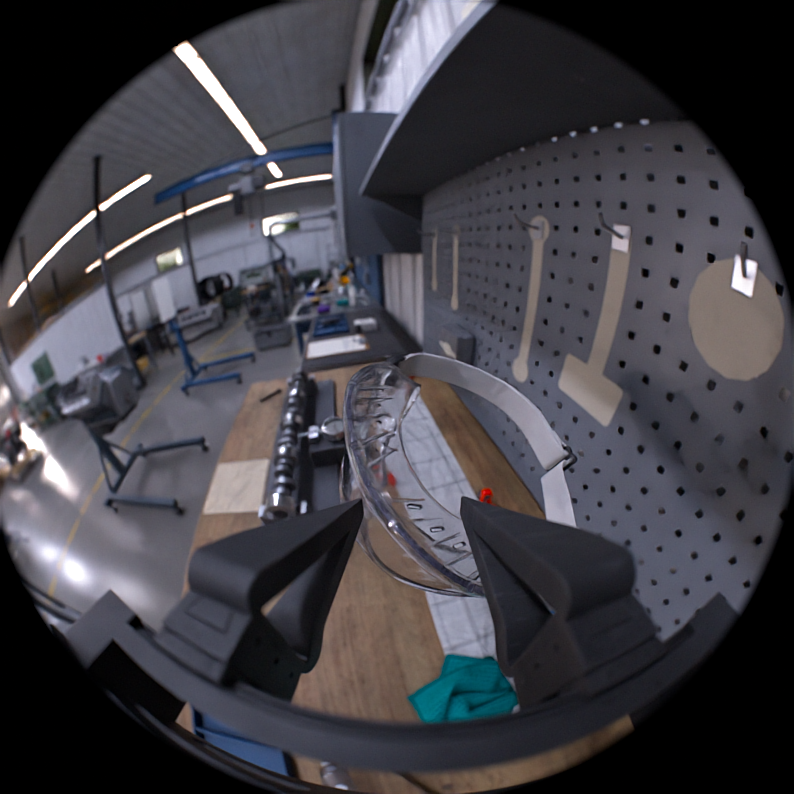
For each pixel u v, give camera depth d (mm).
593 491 270
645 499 178
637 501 190
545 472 383
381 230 759
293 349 3669
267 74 1030
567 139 150
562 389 326
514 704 121
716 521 75
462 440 602
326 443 522
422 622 269
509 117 150
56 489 978
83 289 5254
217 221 6815
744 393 60
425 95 132
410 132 228
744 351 55
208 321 2481
